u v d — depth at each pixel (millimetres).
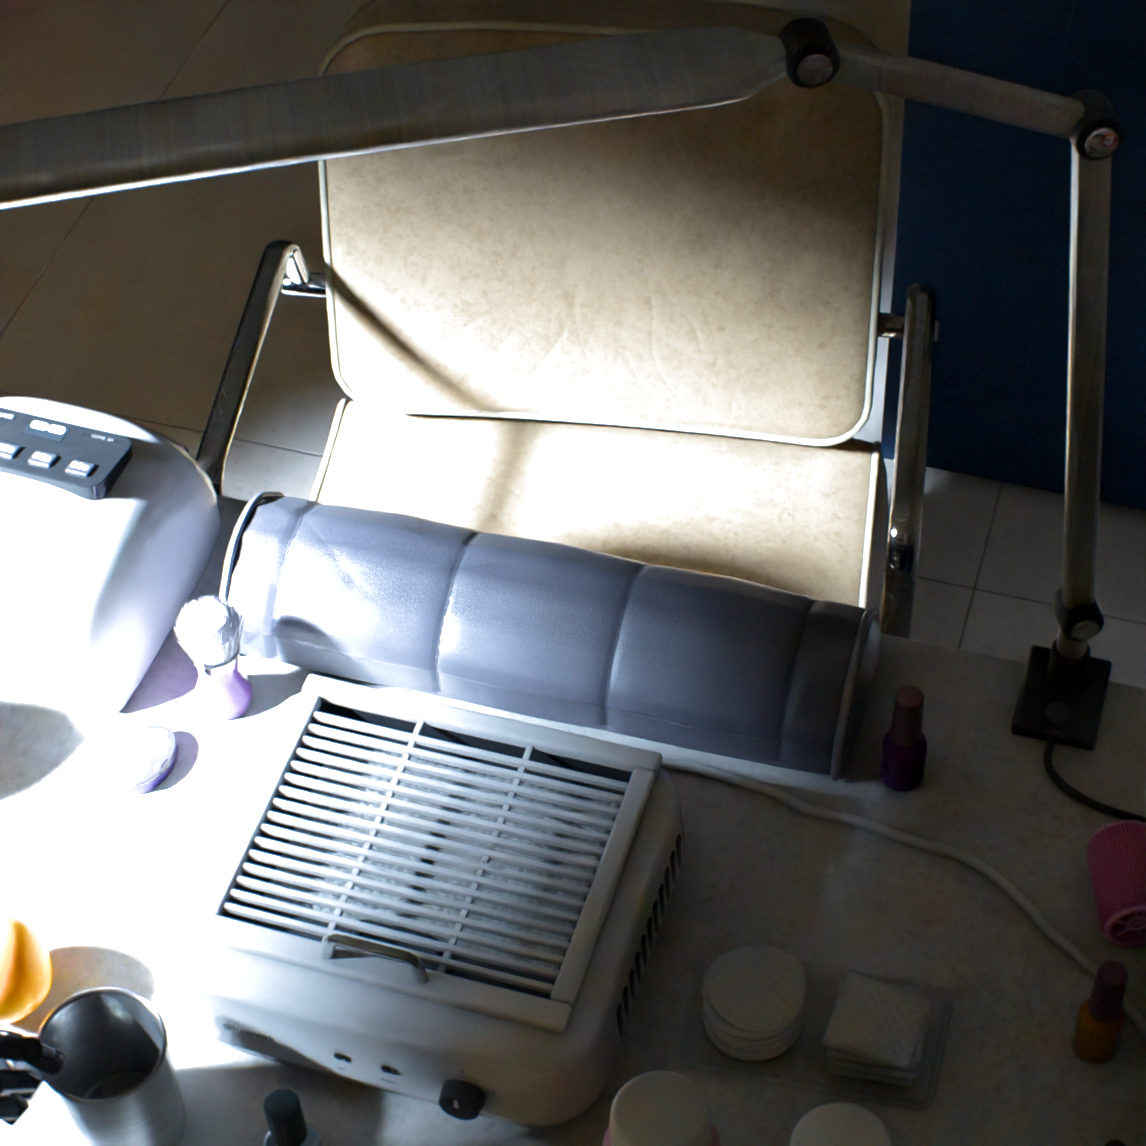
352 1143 1370
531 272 2030
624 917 1383
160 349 2932
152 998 1438
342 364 2117
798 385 2058
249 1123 1380
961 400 2653
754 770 1536
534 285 2037
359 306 2074
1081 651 1529
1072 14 2254
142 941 1465
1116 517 2698
